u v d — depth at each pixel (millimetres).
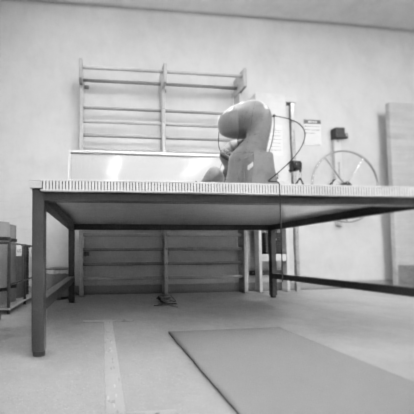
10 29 2808
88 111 2845
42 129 2796
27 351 1117
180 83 2807
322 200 1189
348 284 1682
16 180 2753
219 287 2878
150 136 2755
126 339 1274
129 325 1530
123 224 2346
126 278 2677
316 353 1033
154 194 1121
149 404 712
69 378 868
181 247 2749
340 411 651
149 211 1674
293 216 1921
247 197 1157
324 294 2600
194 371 912
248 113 1230
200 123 2945
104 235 2677
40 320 1060
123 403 715
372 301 2195
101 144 2842
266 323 1534
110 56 2889
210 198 1142
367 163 2984
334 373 858
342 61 3126
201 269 2881
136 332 1389
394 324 1480
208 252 2895
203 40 2987
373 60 3162
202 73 2716
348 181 2949
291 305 2062
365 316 1674
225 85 2988
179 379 855
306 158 3038
